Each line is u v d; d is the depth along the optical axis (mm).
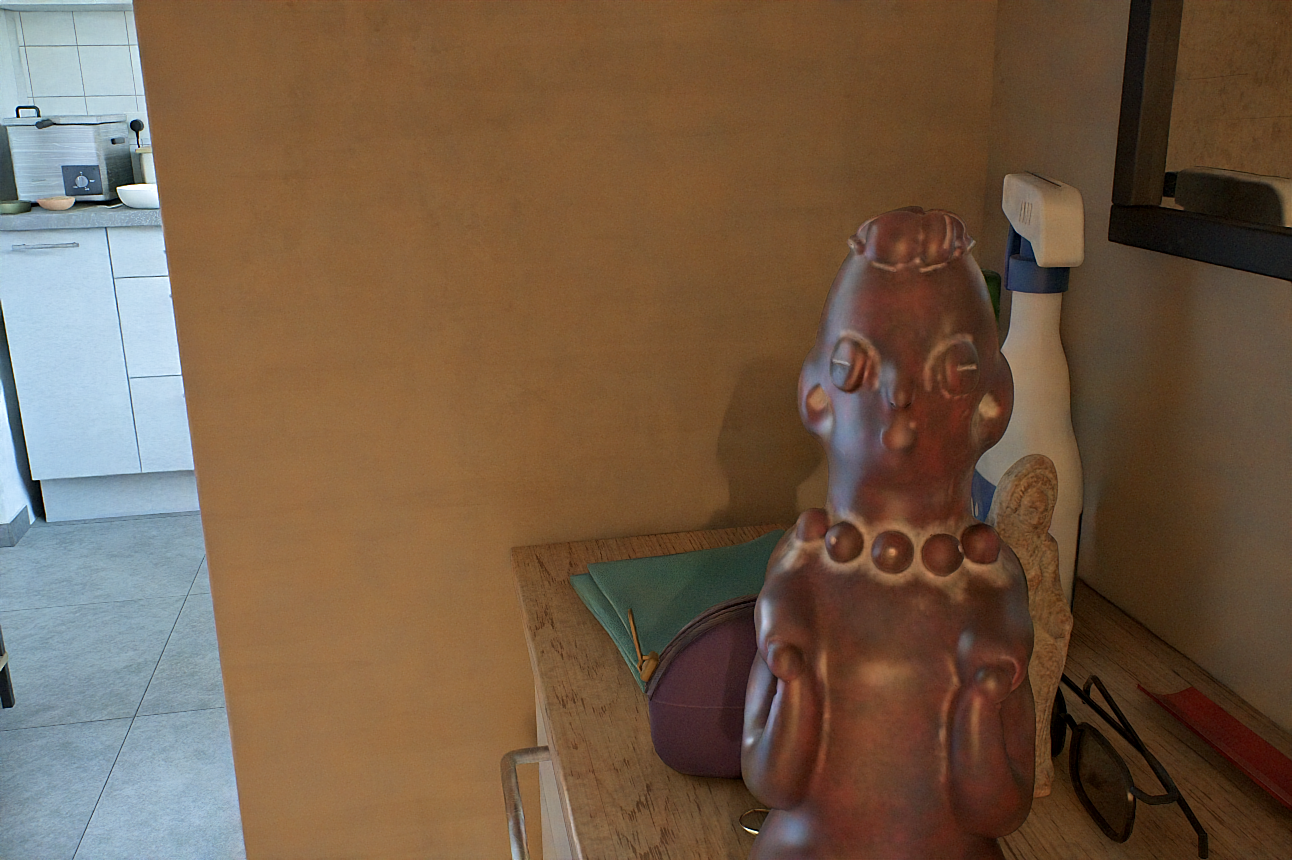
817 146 849
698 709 547
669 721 553
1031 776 410
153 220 3200
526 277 835
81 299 3259
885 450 387
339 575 870
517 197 818
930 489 397
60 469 3376
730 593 748
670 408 884
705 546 851
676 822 535
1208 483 652
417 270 819
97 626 2790
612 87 810
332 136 784
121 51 3622
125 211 3182
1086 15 737
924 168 870
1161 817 533
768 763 401
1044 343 665
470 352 843
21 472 3406
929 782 393
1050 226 626
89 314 3274
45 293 3237
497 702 924
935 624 391
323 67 771
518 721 933
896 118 855
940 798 395
